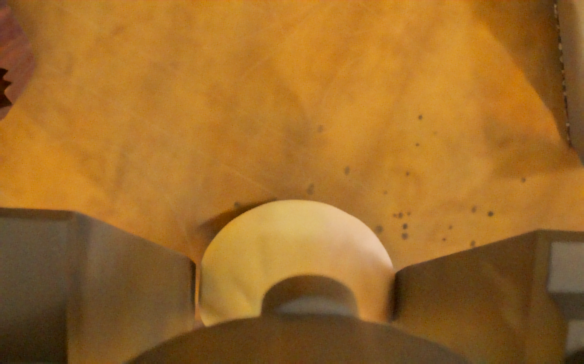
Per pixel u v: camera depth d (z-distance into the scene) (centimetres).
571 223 18.9
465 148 18.5
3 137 19.2
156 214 19.6
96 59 18.4
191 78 18.4
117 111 18.8
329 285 9.4
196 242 19.8
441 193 18.9
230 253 18.1
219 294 18.2
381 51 17.9
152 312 15.3
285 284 9.5
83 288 12.1
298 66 18.1
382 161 18.7
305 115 18.5
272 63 18.2
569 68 16.7
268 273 17.6
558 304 10.8
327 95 18.3
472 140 18.4
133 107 18.7
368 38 17.8
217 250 18.4
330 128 18.6
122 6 18.0
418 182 18.8
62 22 18.2
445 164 18.6
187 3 17.8
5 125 19.1
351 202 19.1
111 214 19.7
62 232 11.1
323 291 9.1
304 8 17.7
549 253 11.2
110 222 19.8
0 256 11.2
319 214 18.2
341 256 17.8
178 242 19.8
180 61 18.3
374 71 18.0
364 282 17.9
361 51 17.9
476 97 18.1
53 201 19.7
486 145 18.4
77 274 11.9
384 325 8.9
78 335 12.0
